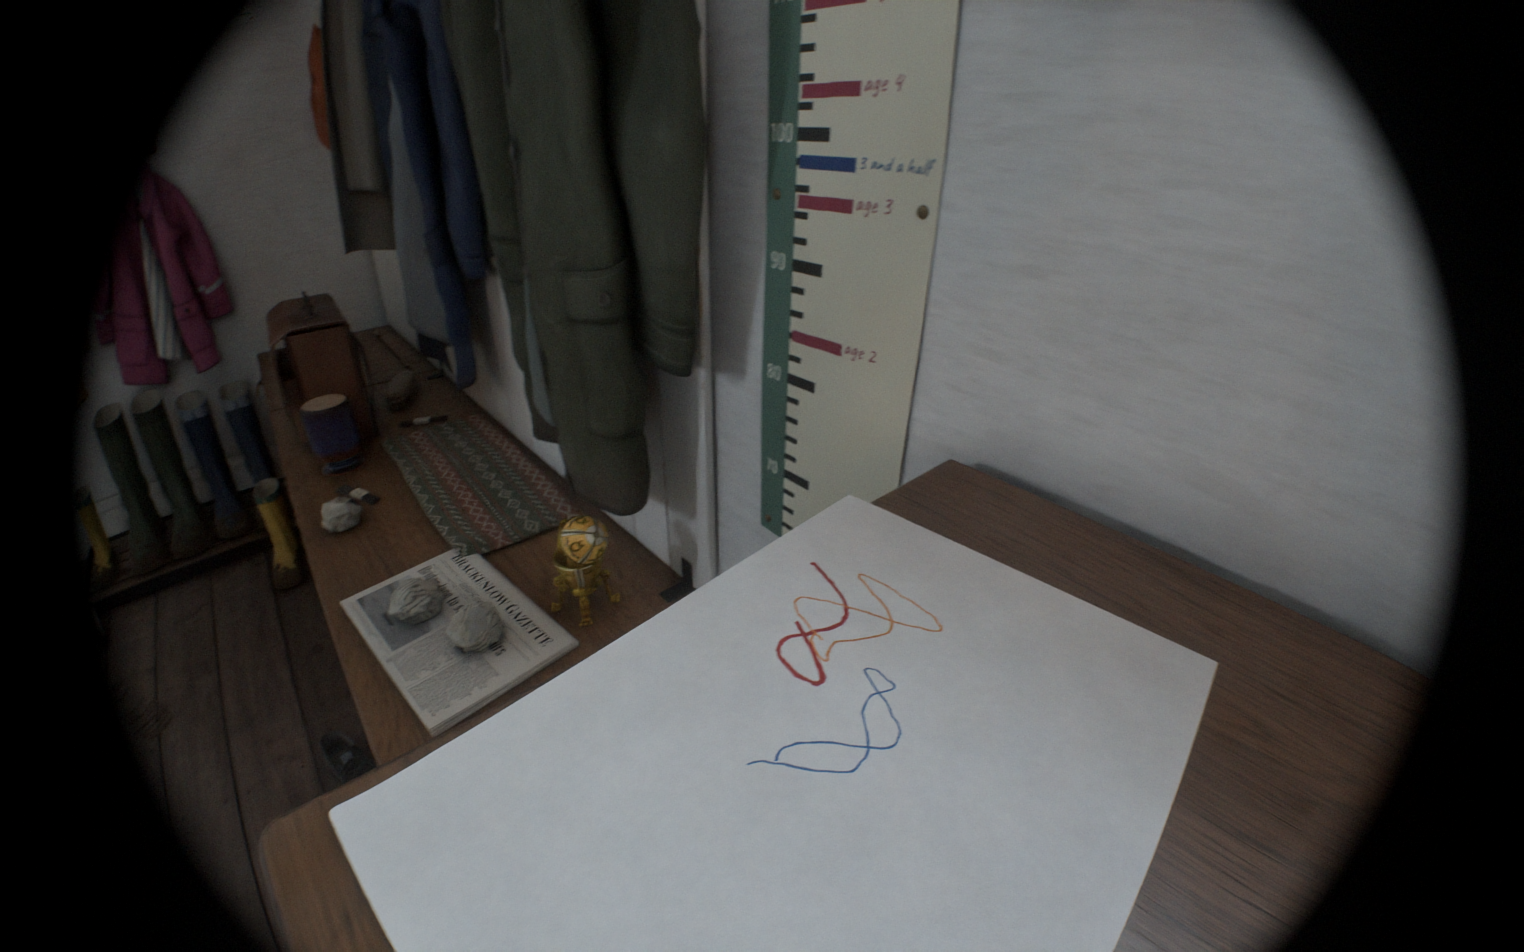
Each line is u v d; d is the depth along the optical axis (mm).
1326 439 272
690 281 526
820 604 288
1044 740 222
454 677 655
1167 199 295
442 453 1113
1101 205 321
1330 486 276
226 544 1527
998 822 194
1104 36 288
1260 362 286
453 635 665
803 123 454
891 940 162
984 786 206
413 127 845
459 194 856
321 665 1238
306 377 1051
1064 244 343
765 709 234
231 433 1722
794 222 493
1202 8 249
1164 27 266
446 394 1387
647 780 206
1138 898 169
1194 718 229
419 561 846
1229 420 305
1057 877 176
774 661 256
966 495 380
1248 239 273
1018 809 198
